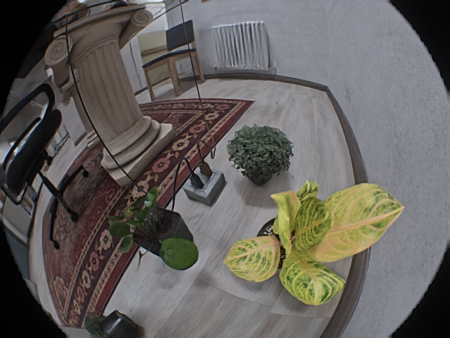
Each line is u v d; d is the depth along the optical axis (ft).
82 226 1.091
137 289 0.699
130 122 1.526
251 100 2.839
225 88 3.728
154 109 3.427
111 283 0.651
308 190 0.745
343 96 1.824
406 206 0.247
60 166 3.239
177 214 0.875
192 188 1.253
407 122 0.251
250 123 2.156
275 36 2.814
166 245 0.647
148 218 0.859
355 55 0.839
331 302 0.457
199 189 1.239
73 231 0.995
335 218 0.469
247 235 1.059
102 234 1.054
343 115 1.824
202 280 0.824
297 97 2.906
